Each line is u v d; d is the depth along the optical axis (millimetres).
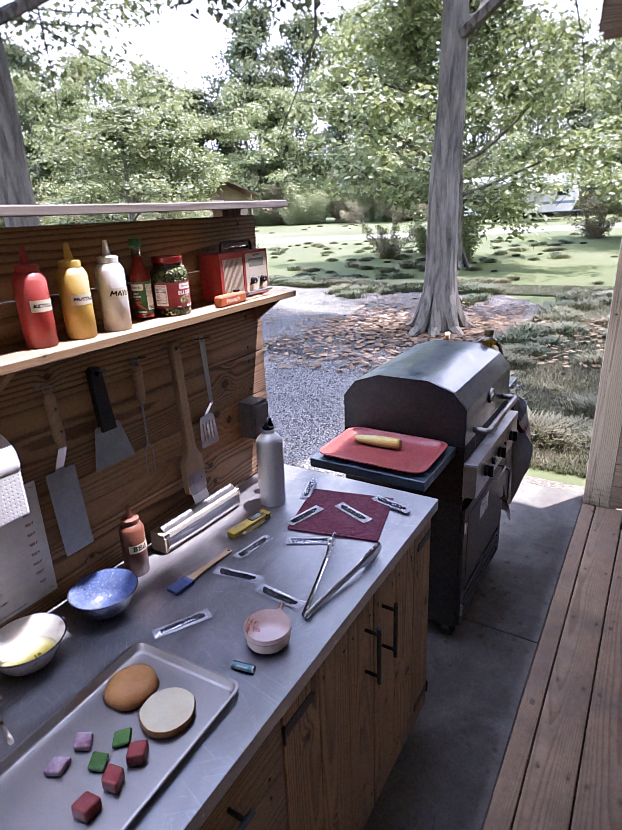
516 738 2008
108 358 1374
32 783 943
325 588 1374
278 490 1742
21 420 1208
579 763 1937
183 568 1475
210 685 1111
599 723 2056
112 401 1403
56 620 1231
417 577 1746
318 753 1291
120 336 1219
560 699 2154
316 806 1324
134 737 1012
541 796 1819
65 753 990
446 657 2361
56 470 1273
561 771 1893
